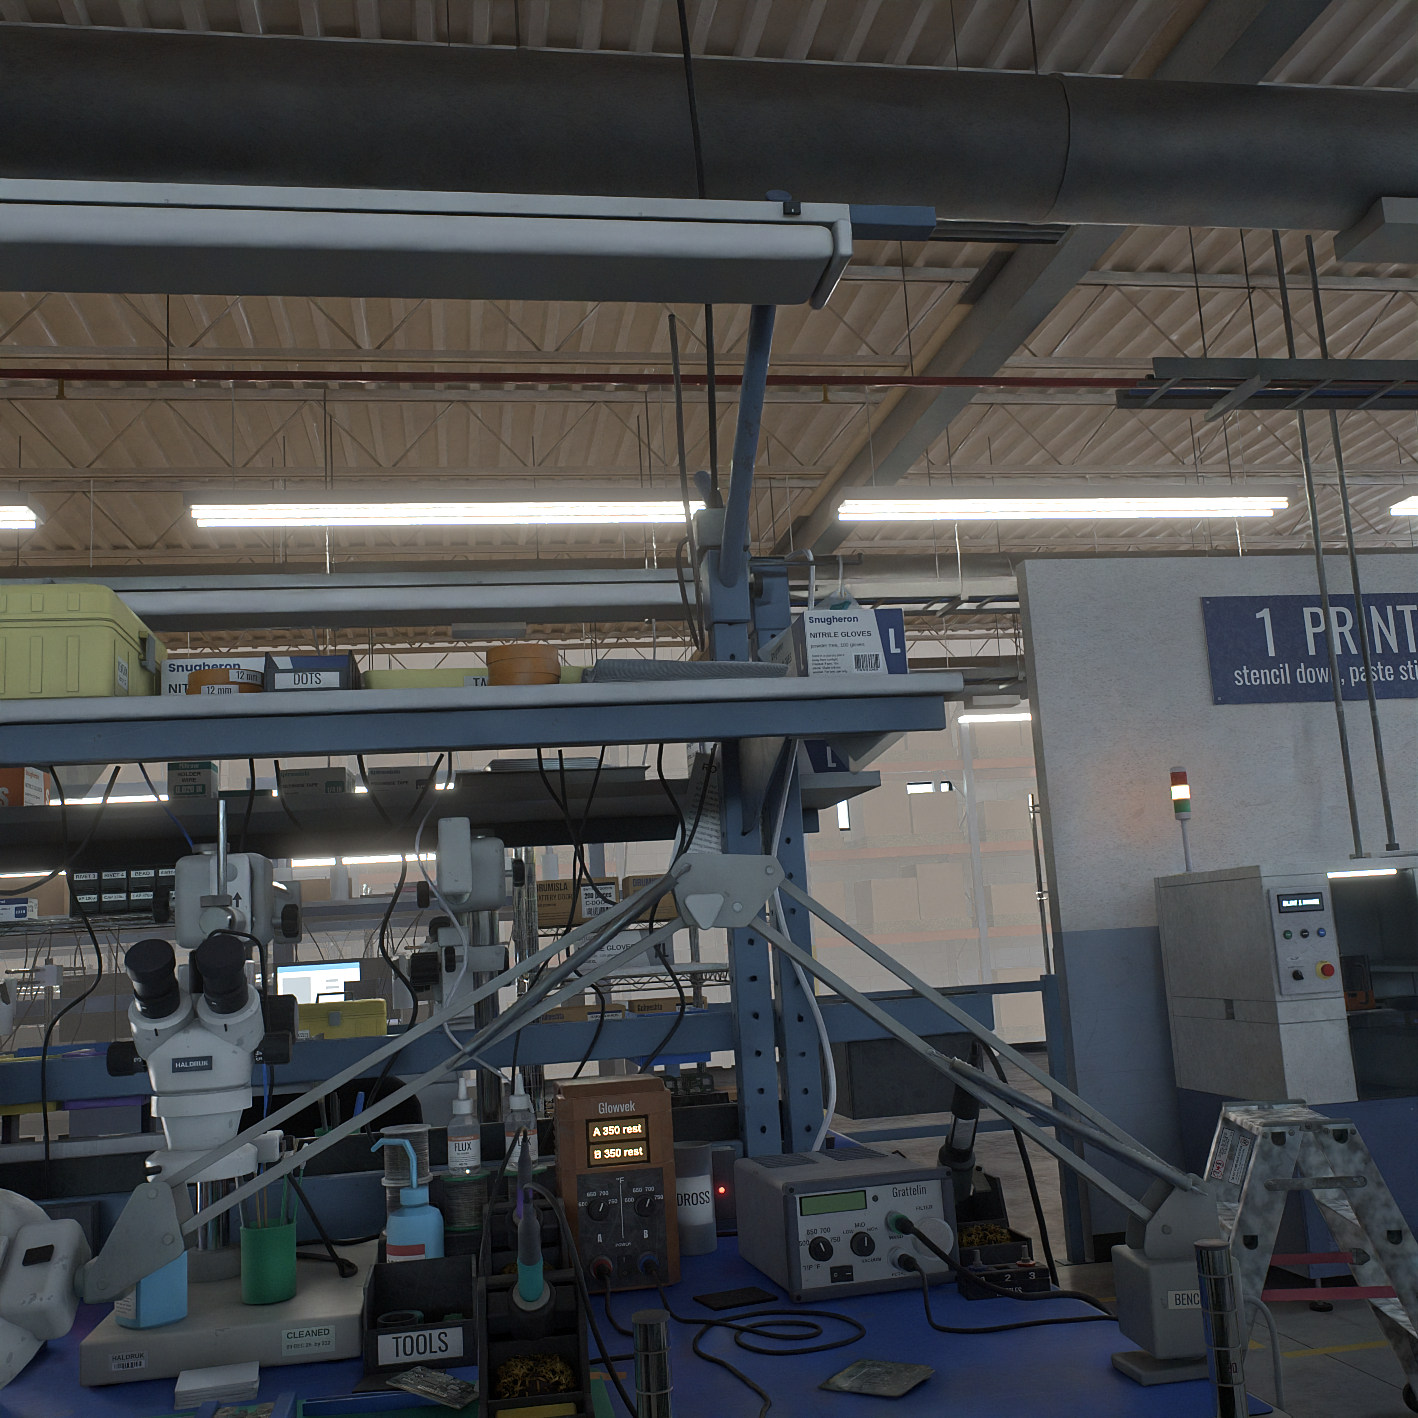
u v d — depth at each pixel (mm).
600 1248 1595
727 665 1706
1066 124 3927
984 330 6348
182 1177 1164
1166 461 10681
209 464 9504
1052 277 5565
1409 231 4196
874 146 3848
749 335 1805
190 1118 1339
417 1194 1546
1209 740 5747
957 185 3951
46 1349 1509
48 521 10468
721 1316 1473
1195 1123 5128
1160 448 10375
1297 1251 4519
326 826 2279
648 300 1694
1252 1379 3880
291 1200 1851
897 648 1741
